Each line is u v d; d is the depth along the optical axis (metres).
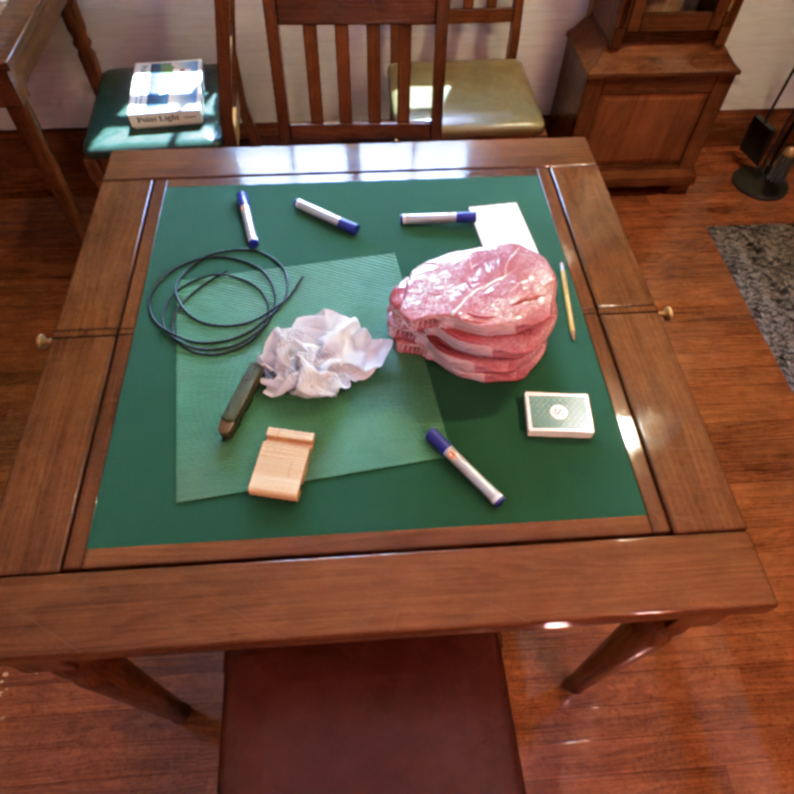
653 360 0.954
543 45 2.198
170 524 0.793
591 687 1.392
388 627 0.724
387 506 0.810
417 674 0.974
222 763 0.912
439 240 1.102
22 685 1.379
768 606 0.745
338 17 1.423
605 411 0.899
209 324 0.976
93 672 0.904
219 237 1.099
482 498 0.819
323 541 0.782
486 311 0.835
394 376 0.927
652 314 1.008
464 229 1.119
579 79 2.058
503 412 0.896
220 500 0.812
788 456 1.736
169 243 1.088
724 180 2.439
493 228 1.113
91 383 0.916
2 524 0.790
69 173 2.411
